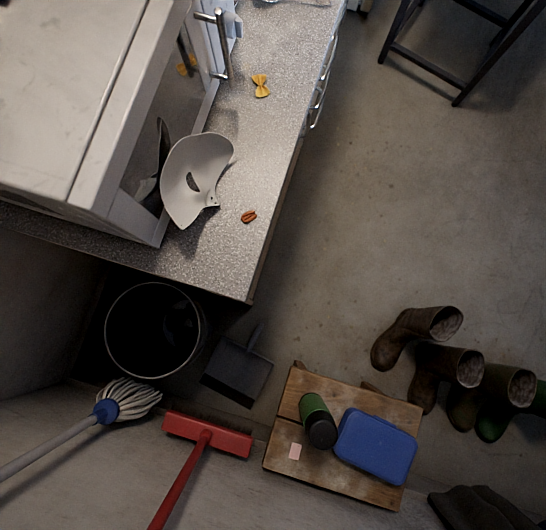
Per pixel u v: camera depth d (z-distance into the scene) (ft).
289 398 3.560
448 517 3.546
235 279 2.187
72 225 2.237
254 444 4.238
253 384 4.955
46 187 1.350
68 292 3.938
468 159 5.445
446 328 4.148
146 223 1.876
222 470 3.400
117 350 3.701
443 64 5.676
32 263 3.247
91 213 1.426
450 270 5.198
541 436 4.867
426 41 5.735
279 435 3.510
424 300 5.135
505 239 5.264
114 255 2.209
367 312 5.111
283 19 2.446
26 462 2.204
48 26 1.449
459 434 4.871
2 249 2.864
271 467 3.467
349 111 5.560
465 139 5.492
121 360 3.642
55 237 2.226
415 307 5.121
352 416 3.310
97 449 3.079
